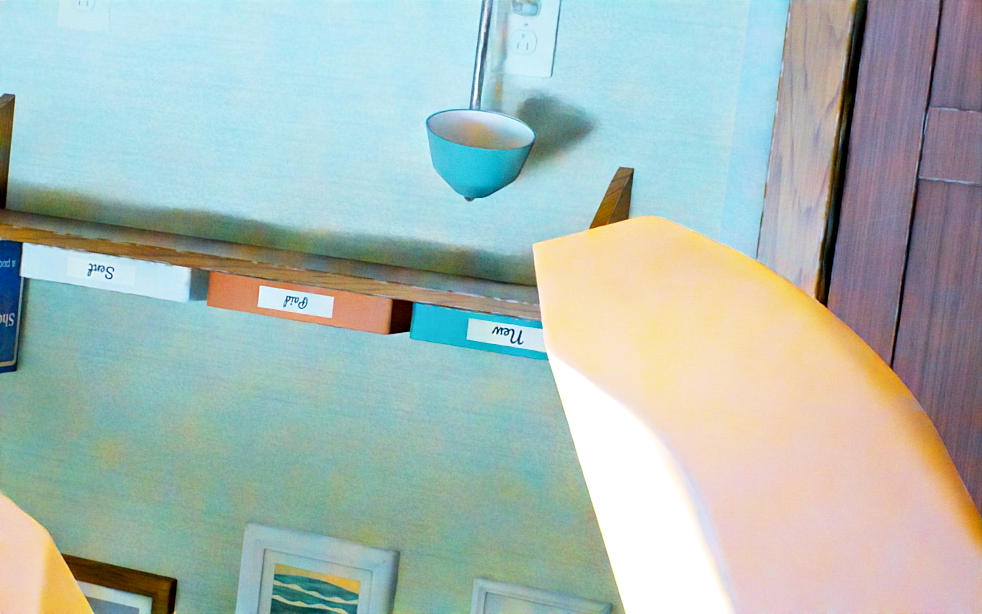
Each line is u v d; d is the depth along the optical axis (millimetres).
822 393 131
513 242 2231
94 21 2424
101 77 2429
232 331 2377
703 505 124
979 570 112
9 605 139
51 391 2481
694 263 158
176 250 2144
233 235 2369
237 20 2352
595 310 154
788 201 1471
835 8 1451
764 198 1479
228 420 2385
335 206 2315
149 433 2429
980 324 1458
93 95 2435
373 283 2055
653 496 142
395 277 2107
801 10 1460
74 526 2478
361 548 2307
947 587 112
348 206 2309
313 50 2316
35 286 2482
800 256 1470
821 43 1456
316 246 2327
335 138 2311
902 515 118
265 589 2369
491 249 2242
